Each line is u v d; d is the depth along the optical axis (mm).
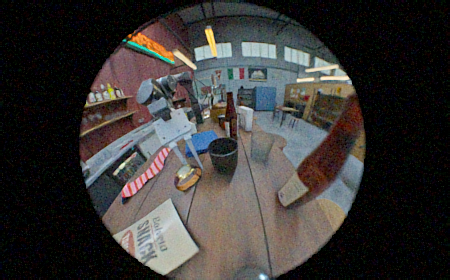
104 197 344
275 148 300
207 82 3556
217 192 184
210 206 155
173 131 191
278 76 4137
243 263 60
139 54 910
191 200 168
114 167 552
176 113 197
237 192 179
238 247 84
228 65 4026
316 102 2492
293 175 106
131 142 857
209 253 77
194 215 138
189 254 65
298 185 88
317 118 2634
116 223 80
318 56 2448
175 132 192
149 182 210
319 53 2277
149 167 273
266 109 5244
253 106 5643
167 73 2084
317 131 2242
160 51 1429
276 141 773
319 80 3458
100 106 514
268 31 2403
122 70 712
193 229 113
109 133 731
